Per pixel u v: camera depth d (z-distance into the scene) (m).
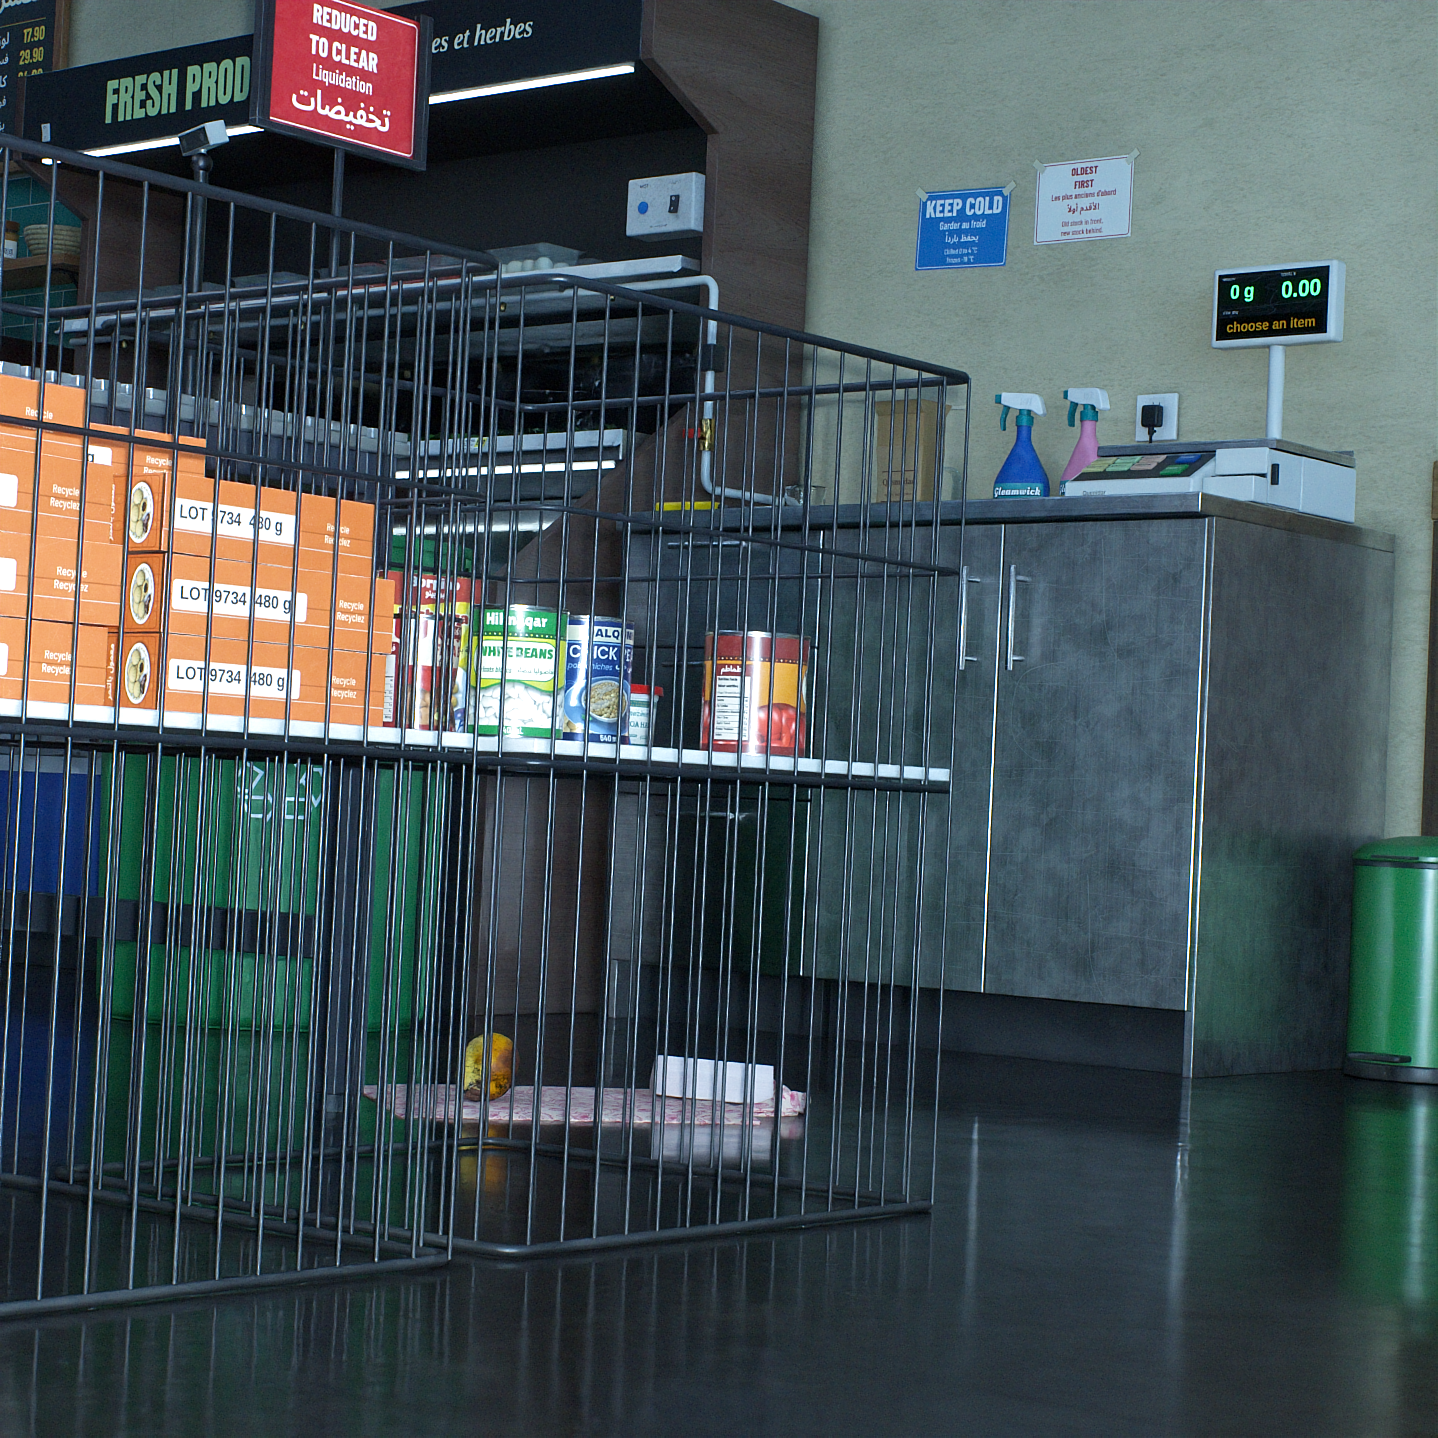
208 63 6.466
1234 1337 2.251
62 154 2.101
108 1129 3.274
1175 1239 2.790
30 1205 2.650
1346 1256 2.730
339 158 3.098
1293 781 4.937
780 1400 1.921
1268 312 5.262
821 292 6.020
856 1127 3.686
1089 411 5.497
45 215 7.589
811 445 2.750
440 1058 4.404
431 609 3.041
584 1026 5.209
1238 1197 3.146
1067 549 4.883
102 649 2.233
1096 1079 4.596
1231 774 4.786
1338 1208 3.092
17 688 2.173
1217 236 5.454
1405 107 5.232
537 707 2.619
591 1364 2.015
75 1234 2.490
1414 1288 2.549
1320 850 5.009
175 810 2.758
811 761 2.765
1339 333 5.197
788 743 2.884
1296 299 5.229
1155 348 5.523
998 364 5.741
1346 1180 3.358
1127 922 4.772
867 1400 1.935
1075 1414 1.921
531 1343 2.083
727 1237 2.659
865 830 5.107
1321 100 5.336
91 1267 2.322
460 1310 2.206
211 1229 2.557
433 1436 1.760
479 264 2.459
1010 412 5.717
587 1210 2.795
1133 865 4.771
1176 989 4.709
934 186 5.859
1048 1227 2.832
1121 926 4.779
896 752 5.075
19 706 2.090
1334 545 5.030
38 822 6.493
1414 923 4.827
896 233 5.911
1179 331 5.493
